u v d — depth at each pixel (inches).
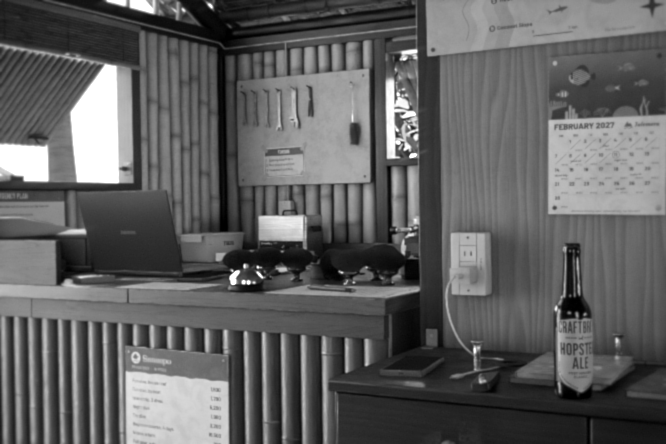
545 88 68.53
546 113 68.54
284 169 181.83
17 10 139.92
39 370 92.22
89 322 88.62
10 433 94.24
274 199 184.85
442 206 72.70
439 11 72.23
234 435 80.57
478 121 71.11
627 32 65.40
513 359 66.55
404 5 179.83
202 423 81.97
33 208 144.37
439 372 61.91
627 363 59.67
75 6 153.08
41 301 91.05
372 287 81.84
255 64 185.64
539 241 69.02
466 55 71.45
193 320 82.05
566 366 52.81
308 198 180.60
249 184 185.95
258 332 79.54
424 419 57.41
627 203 65.66
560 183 67.94
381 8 182.51
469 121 71.46
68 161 395.43
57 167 393.06
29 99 161.98
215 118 188.14
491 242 70.83
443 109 72.47
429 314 73.45
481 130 71.01
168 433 83.85
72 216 153.21
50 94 164.50
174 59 176.83
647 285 65.33
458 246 70.47
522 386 56.80
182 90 179.51
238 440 80.53
